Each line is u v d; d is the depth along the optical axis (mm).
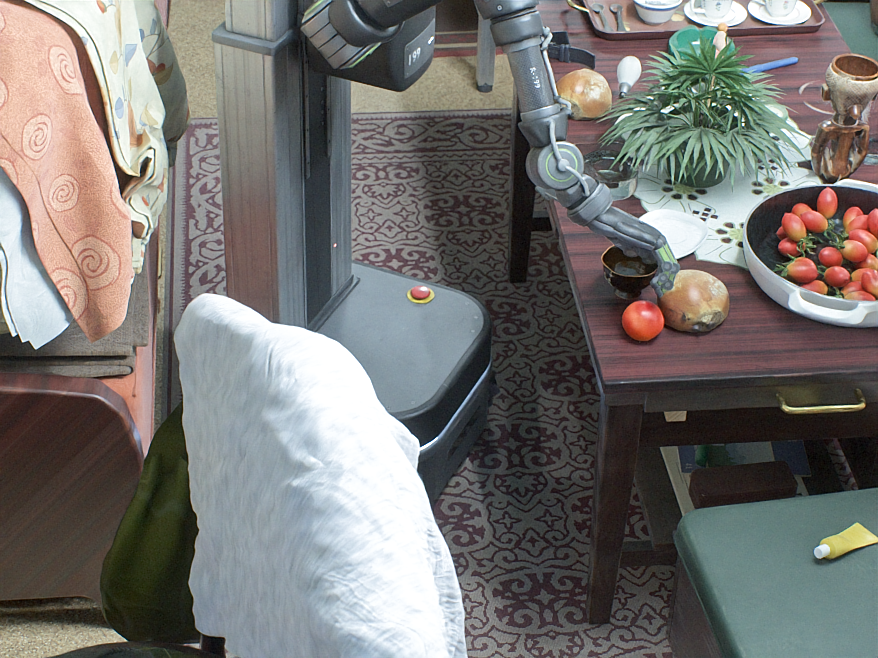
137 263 2747
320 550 1774
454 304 3151
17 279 2463
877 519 2484
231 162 2815
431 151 4023
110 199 2454
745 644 2299
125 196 2629
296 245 2930
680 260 2660
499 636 2863
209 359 2035
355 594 1717
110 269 2478
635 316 2476
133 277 2782
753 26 3248
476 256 3701
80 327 2692
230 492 1958
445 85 4273
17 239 2416
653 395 2454
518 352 3449
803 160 2892
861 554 2425
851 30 3630
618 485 2699
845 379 2464
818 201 2708
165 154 2837
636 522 3080
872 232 2644
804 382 2460
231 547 1965
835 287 2555
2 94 2334
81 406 2586
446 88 4262
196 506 2124
